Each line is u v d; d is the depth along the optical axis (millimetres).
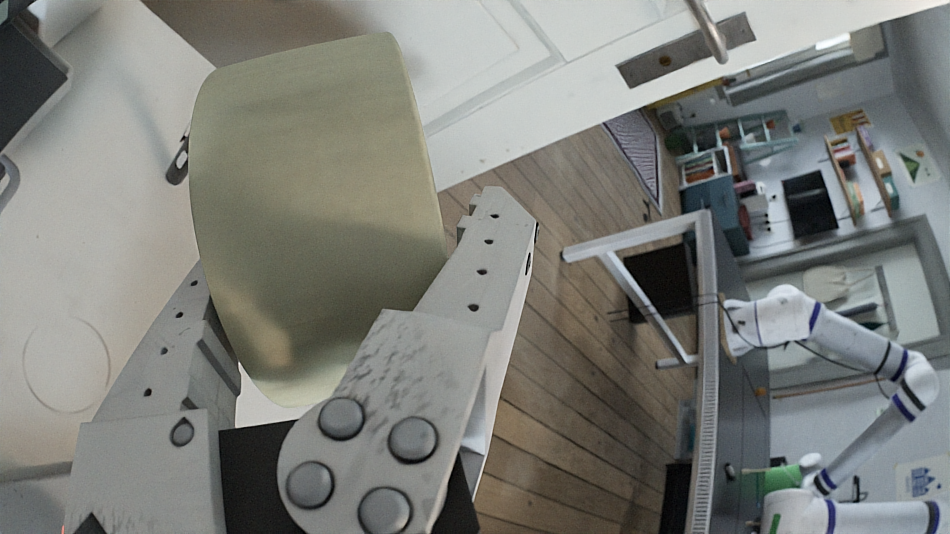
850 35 2972
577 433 1964
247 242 85
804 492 955
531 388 1781
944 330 2099
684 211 4081
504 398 1649
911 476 1825
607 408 2216
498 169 1939
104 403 67
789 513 934
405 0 545
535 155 2205
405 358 64
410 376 61
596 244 2034
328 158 87
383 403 58
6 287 190
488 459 1517
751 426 1634
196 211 82
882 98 3343
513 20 546
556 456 1812
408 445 53
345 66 96
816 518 891
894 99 3223
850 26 387
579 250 2085
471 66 616
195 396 72
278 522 52
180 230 293
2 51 160
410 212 90
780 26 430
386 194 89
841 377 2558
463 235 100
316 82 93
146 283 267
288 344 94
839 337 1284
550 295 2025
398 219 90
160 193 286
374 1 554
